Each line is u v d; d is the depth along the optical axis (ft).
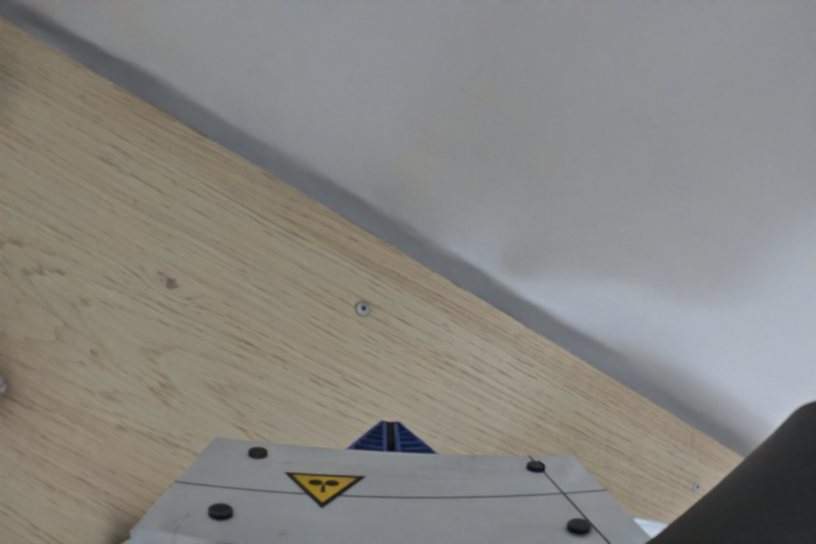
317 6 0.578
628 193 0.631
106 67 1.087
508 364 1.125
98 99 0.939
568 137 0.593
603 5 0.396
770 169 0.452
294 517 0.365
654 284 0.816
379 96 0.709
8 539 0.770
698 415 1.392
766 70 0.357
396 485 0.442
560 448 1.136
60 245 0.885
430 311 1.089
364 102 0.743
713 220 0.582
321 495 0.407
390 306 1.066
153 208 0.951
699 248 0.653
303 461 0.478
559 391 1.153
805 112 0.367
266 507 0.376
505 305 1.325
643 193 0.614
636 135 0.527
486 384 1.104
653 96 0.462
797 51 0.323
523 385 1.129
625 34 0.412
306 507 0.384
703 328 0.865
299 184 1.227
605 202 0.678
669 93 0.447
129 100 0.960
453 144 0.737
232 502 0.375
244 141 1.130
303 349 1.003
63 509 0.815
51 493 0.812
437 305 1.095
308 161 1.063
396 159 0.867
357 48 0.626
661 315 0.910
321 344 1.014
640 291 0.866
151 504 0.872
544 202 0.761
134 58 0.965
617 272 0.847
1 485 0.783
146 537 0.308
